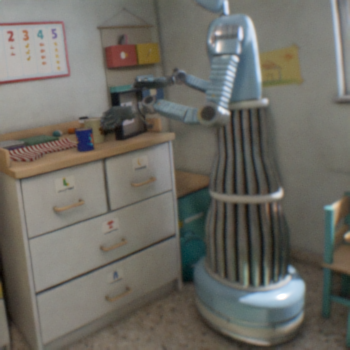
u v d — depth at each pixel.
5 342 1.385
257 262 1.221
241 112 1.273
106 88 2.276
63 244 1.364
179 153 2.469
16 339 1.493
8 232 1.463
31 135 2.003
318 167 1.590
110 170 1.462
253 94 1.219
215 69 1.166
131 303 1.561
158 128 1.671
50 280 1.340
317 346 1.130
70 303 1.382
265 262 1.212
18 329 1.562
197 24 2.161
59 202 1.355
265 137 1.232
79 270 1.399
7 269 1.575
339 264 1.219
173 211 1.631
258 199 1.222
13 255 1.445
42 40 2.059
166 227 1.612
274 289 1.209
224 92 1.137
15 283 1.484
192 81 1.710
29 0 2.032
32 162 1.367
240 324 1.223
